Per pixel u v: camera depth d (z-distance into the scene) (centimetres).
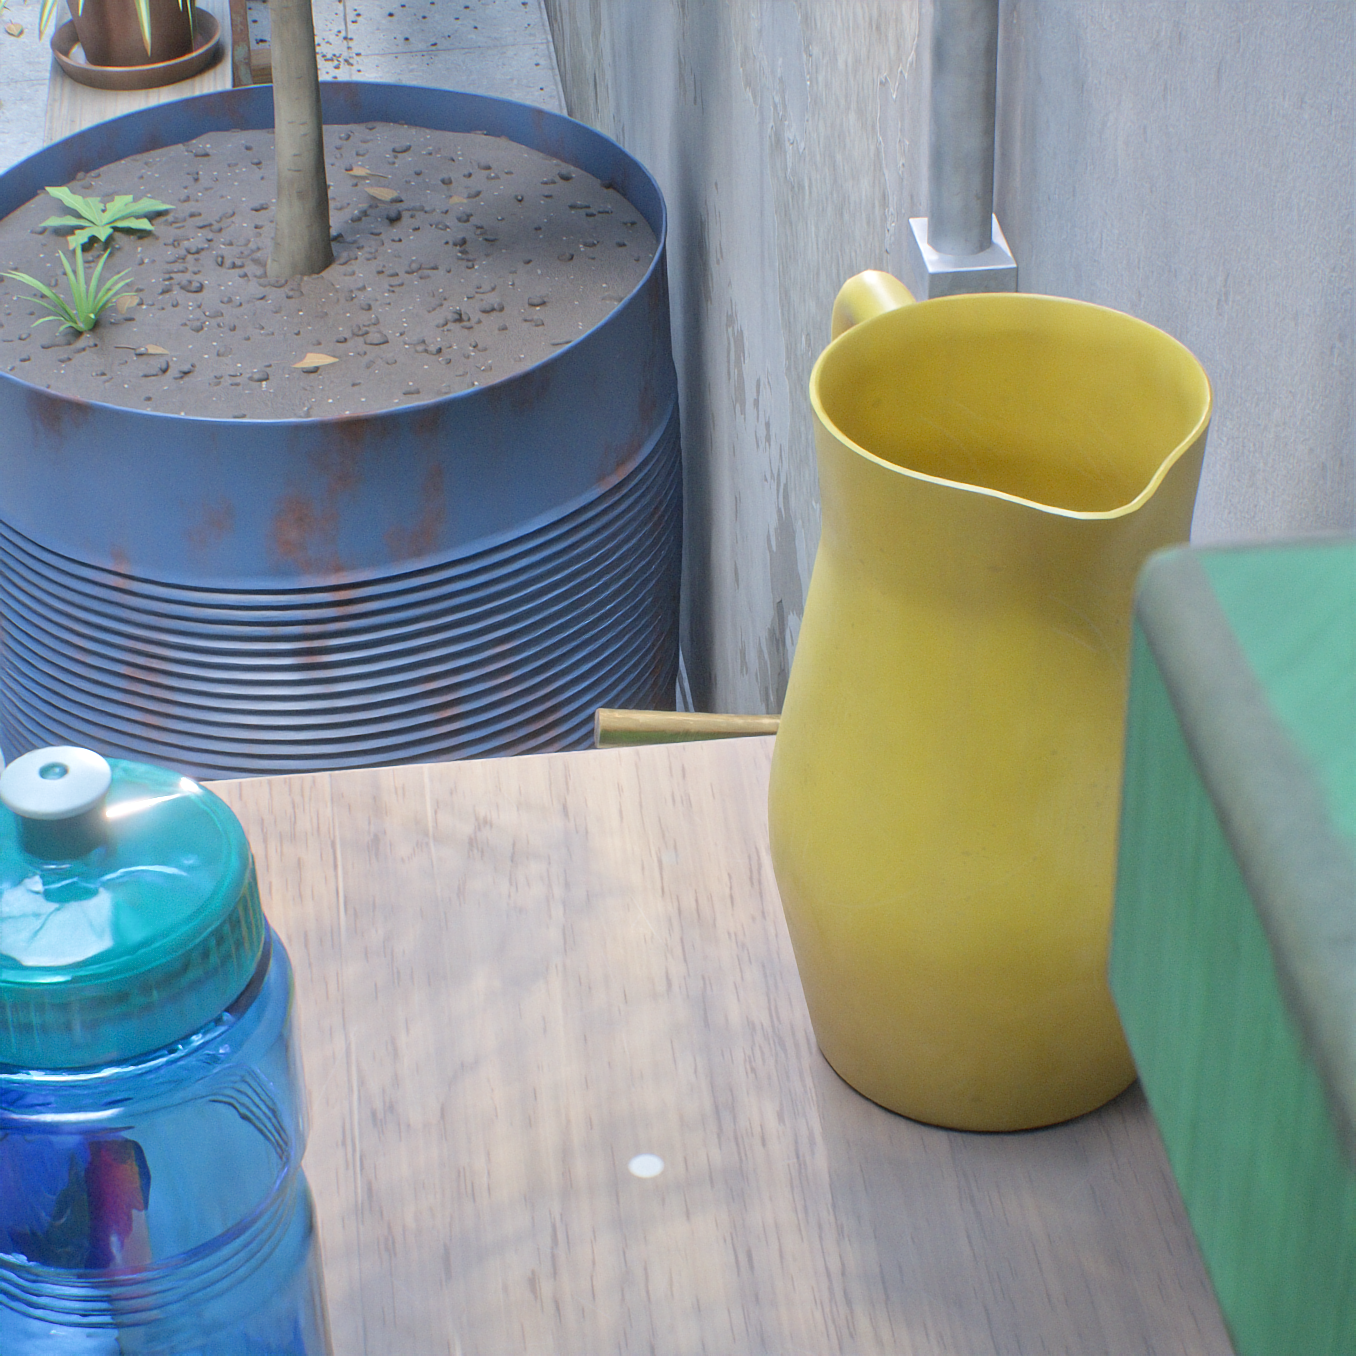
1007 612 71.2
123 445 194.8
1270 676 11.8
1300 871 10.9
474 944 85.6
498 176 221.9
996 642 71.7
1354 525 76.0
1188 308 89.6
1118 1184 77.9
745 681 208.0
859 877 75.2
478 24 346.5
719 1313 74.7
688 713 123.3
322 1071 81.7
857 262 147.9
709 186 205.4
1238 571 12.3
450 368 200.6
